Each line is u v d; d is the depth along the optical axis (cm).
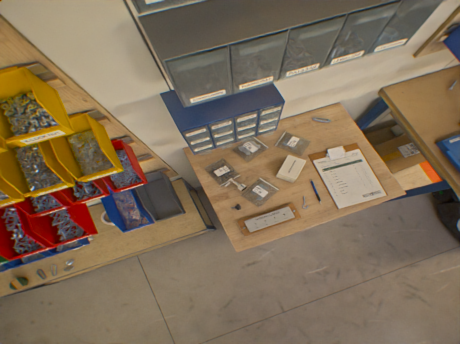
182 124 63.4
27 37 41.2
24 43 40.4
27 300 167.8
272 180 101.3
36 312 166.1
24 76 44.8
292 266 176.6
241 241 94.9
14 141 44.5
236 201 98.8
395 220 186.3
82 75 52.2
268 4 45.0
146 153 94.9
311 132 107.1
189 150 104.0
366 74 94.6
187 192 142.1
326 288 173.2
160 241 134.9
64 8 38.8
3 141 47.3
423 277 176.2
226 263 176.3
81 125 63.4
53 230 96.1
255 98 65.7
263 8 44.8
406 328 167.7
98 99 60.5
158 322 165.8
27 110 48.5
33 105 47.6
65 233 96.1
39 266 130.5
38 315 165.7
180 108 64.6
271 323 166.9
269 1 45.2
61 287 170.3
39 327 163.9
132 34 46.9
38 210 77.0
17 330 163.2
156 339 163.2
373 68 91.8
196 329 165.1
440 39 82.1
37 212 76.2
